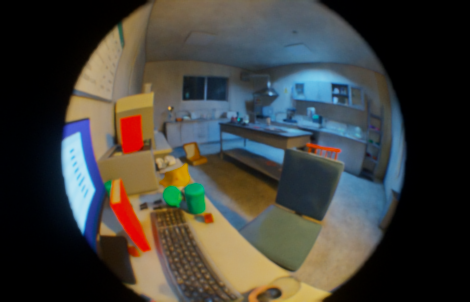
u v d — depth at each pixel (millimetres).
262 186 2041
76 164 111
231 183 2131
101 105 466
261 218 793
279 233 649
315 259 667
